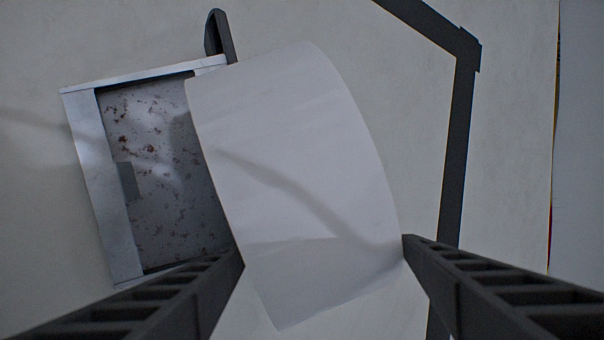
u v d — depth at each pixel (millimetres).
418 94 388
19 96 206
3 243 197
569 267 485
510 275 81
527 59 519
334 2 336
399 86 373
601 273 457
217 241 249
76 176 217
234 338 260
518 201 476
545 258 500
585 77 540
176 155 241
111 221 201
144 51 244
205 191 247
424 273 104
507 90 484
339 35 336
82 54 224
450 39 425
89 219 219
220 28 229
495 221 445
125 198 204
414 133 380
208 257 117
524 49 517
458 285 79
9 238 199
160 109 238
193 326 82
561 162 525
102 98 225
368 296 329
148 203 232
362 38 351
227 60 229
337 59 332
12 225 200
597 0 547
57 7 219
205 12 269
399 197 360
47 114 212
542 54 544
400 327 347
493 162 453
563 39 576
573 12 570
